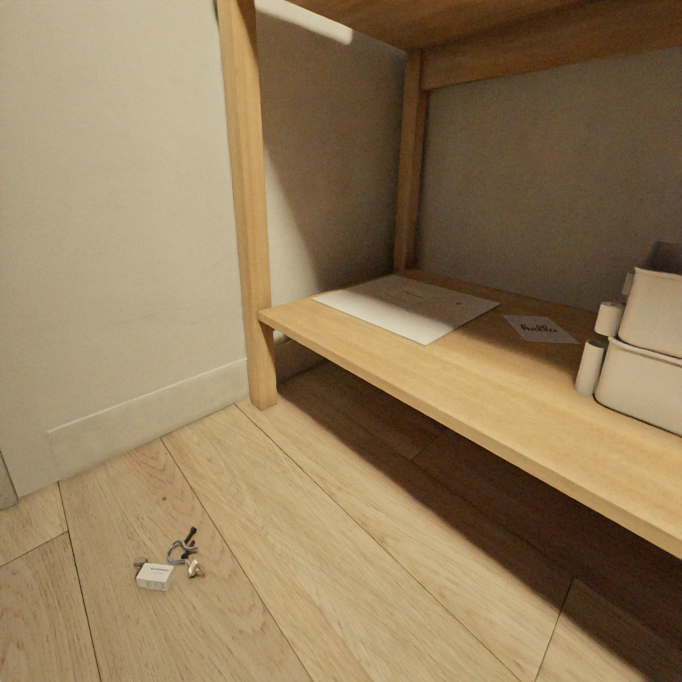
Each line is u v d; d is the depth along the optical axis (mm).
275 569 511
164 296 703
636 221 748
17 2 475
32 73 501
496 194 947
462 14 736
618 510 328
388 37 867
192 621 450
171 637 434
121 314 656
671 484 350
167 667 407
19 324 557
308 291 971
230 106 653
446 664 415
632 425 434
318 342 630
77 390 635
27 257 544
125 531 560
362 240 1077
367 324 711
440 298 861
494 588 493
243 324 849
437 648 429
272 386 853
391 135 1055
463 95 954
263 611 461
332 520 586
